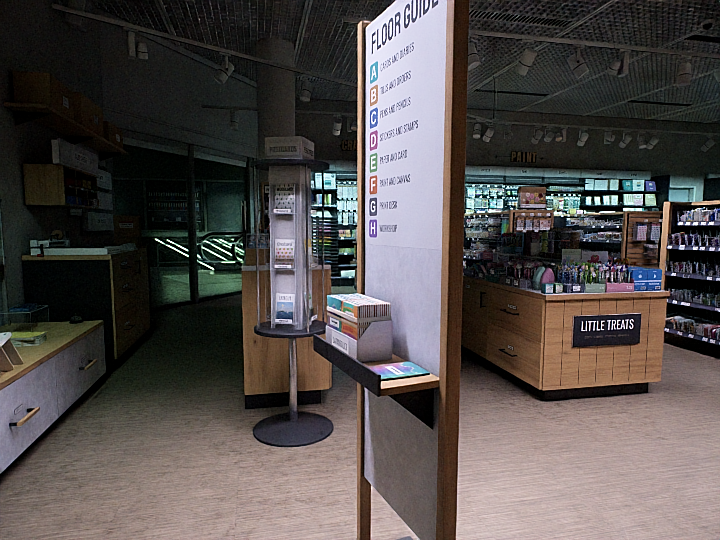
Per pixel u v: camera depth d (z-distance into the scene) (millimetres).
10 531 1741
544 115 10087
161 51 6137
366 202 1452
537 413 2862
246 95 7777
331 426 2634
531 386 3206
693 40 6184
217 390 3249
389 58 1284
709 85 8148
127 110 5705
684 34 5988
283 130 6277
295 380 2587
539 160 10167
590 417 2804
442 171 1079
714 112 10023
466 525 1784
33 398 2310
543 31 5939
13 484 2058
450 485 1113
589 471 2182
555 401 3061
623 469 2201
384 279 1365
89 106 4219
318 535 1724
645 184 10520
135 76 5788
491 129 7673
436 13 1076
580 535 1728
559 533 1739
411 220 1213
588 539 1706
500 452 2364
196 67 6719
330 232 8932
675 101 9125
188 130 6605
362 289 1491
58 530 1748
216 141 7147
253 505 1908
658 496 1980
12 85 3378
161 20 5614
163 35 4248
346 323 1295
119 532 1737
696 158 11023
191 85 6645
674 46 6364
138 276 4380
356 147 9159
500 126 9897
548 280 3115
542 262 3316
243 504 1915
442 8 1054
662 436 2551
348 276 8927
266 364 2913
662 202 10425
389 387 1055
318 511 1869
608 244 7664
